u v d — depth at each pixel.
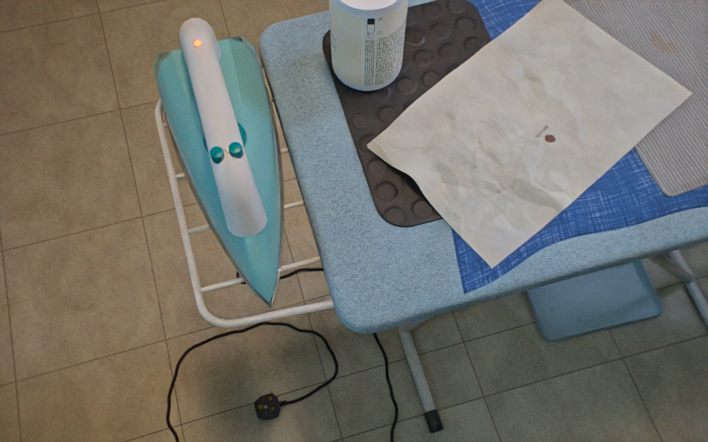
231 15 1.958
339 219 0.743
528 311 1.619
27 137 1.805
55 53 1.907
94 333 1.604
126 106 1.842
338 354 1.581
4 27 1.939
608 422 1.523
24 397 1.550
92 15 1.956
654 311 1.616
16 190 1.747
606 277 1.648
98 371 1.570
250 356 1.581
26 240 1.694
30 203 1.733
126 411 1.536
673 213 0.743
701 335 1.597
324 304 0.725
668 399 1.542
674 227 0.737
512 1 0.854
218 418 1.528
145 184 1.753
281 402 1.523
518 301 1.629
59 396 1.550
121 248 1.685
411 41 0.829
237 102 0.733
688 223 0.739
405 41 0.829
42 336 1.602
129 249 1.684
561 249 0.728
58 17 1.953
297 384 1.555
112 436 1.516
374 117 0.789
